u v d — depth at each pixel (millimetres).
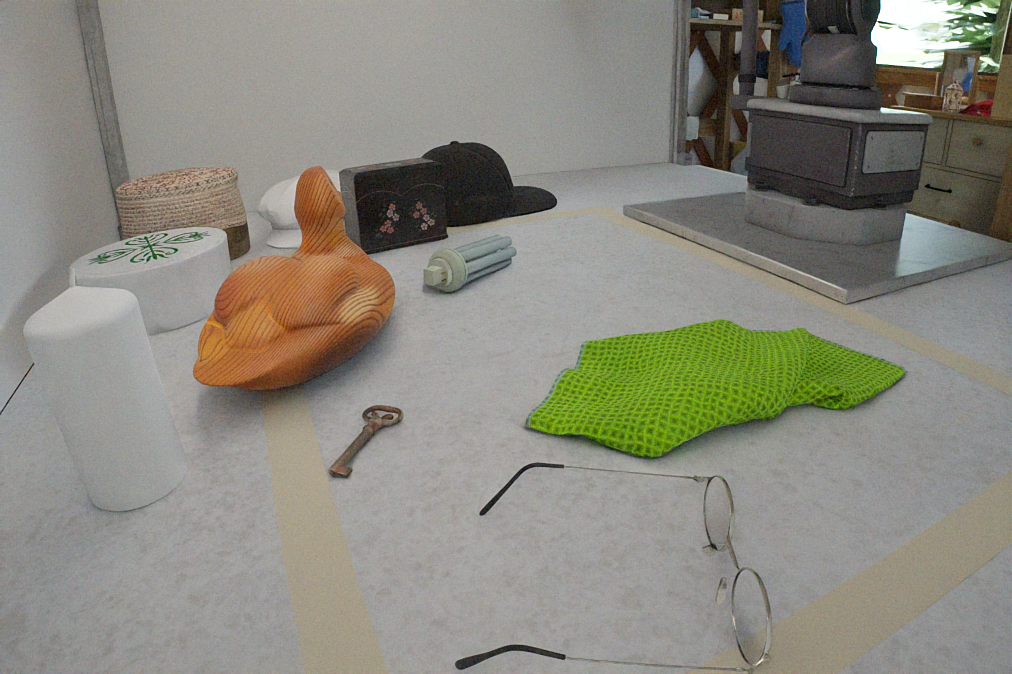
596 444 397
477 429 418
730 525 283
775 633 251
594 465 376
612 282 677
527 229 894
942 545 288
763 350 469
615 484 358
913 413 409
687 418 379
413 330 573
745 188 1161
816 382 418
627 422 385
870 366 464
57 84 708
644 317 585
